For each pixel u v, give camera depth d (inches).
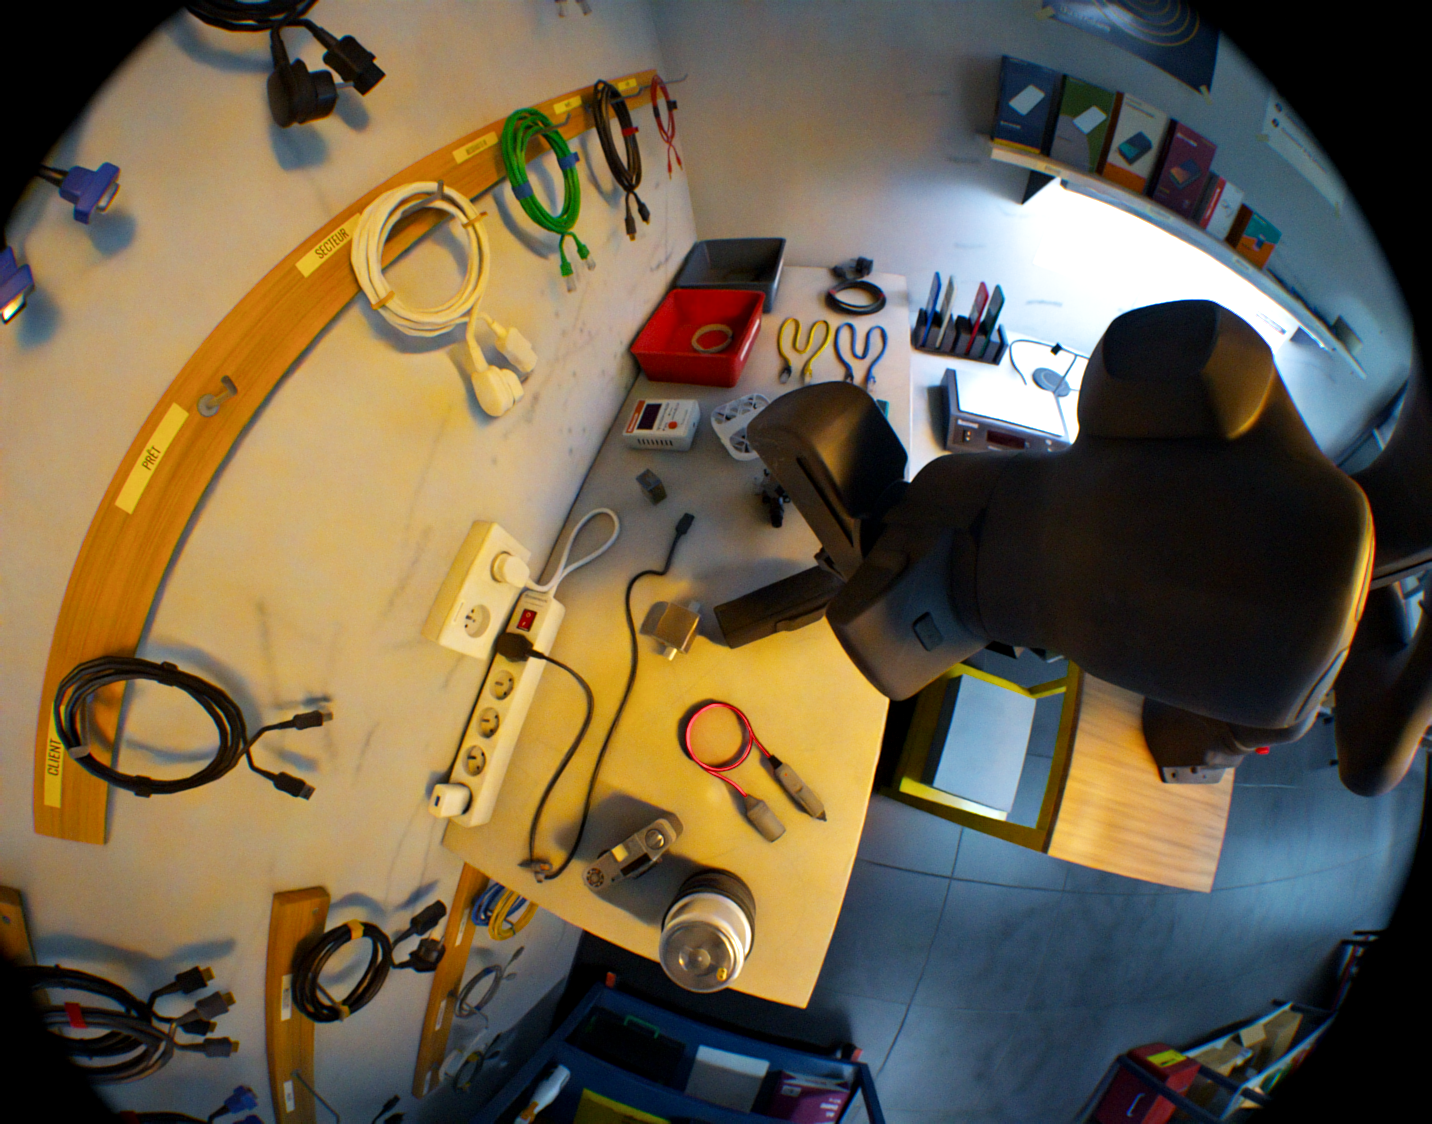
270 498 8.60
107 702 4.04
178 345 4.75
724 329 28.02
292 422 8.64
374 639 13.19
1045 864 35.56
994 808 33.67
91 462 3.41
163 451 4.96
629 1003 35.38
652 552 21.74
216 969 5.57
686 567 20.98
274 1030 6.34
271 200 5.12
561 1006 37.51
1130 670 3.36
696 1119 20.37
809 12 10.94
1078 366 25.85
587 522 23.42
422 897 16.54
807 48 13.66
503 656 19.32
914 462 25.19
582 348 21.22
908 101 15.11
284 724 8.46
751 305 26.09
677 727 17.95
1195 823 11.27
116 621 4.36
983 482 5.22
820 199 24.90
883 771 45.02
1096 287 20.54
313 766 10.97
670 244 27.14
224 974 5.79
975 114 13.87
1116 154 9.33
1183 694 2.74
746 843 15.49
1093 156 10.43
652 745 17.84
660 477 23.65
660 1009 35.14
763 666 18.26
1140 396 3.21
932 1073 27.53
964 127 15.16
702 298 26.84
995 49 8.60
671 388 26.63
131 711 4.99
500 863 16.83
